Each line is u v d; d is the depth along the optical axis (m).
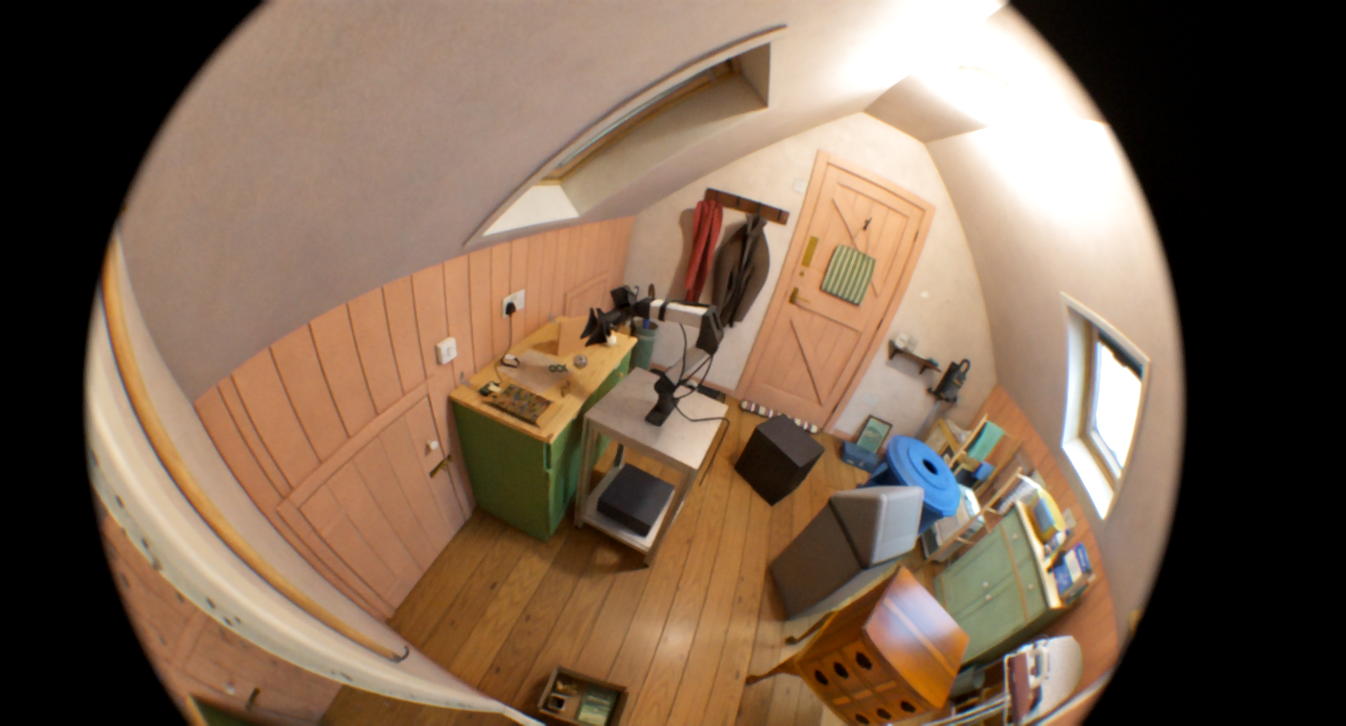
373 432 0.855
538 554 1.531
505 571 1.420
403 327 0.872
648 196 1.857
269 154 0.133
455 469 1.364
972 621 1.031
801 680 1.141
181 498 0.080
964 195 1.187
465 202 0.647
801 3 0.251
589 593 1.423
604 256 2.145
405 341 0.900
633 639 1.276
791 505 2.047
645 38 0.335
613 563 1.572
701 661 1.220
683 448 1.180
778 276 2.255
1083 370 0.660
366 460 0.848
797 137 1.647
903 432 2.480
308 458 0.633
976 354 1.851
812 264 2.131
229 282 0.215
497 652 1.105
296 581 0.322
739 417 2.714
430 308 0.955
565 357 1.523
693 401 1.413
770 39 0.393
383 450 0.916
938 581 1.533
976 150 0.779
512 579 1.396
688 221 2.258
